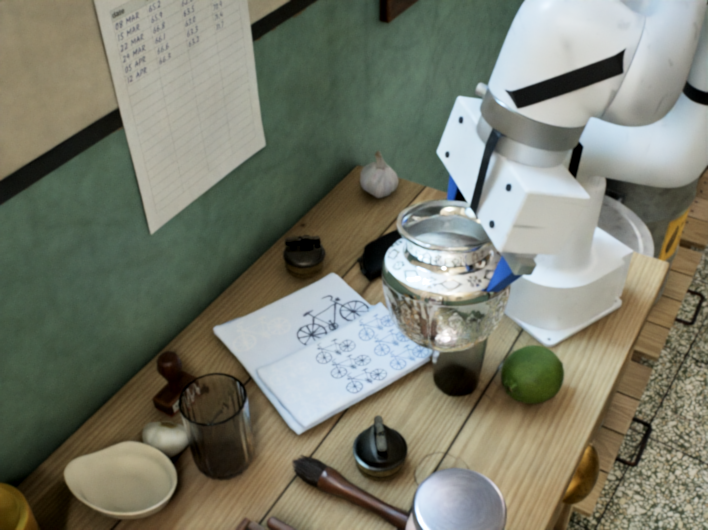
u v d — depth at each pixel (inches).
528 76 21.37
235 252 40.87
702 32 28.69
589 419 34.13
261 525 30.68
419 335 26.04
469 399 35.13
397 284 25.56
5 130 26.36
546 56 20.91
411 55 51.21
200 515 31.08
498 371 36.33
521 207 21.88
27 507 26.44
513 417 34.32
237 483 32.15
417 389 35.64
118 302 34.17
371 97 48.31
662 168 31.44
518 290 37.46
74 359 32.94
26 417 31.62
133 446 32.23
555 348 37.32
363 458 31.70
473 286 24.88
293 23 38.60
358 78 46.10
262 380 35.53
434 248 24.49
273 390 34.93
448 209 27.20
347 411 34.80
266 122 39.40
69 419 33.92
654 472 69.31
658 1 21.65
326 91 43.44
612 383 35.66
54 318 31.15
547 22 20.59
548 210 22.20
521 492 31.50
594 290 36.96
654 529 65.19
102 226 31.77
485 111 22.90
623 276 38.82
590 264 37.16
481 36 60.78
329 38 41.91
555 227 22.70
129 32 29.57
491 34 62.50
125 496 31.55
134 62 30.30
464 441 33.43
